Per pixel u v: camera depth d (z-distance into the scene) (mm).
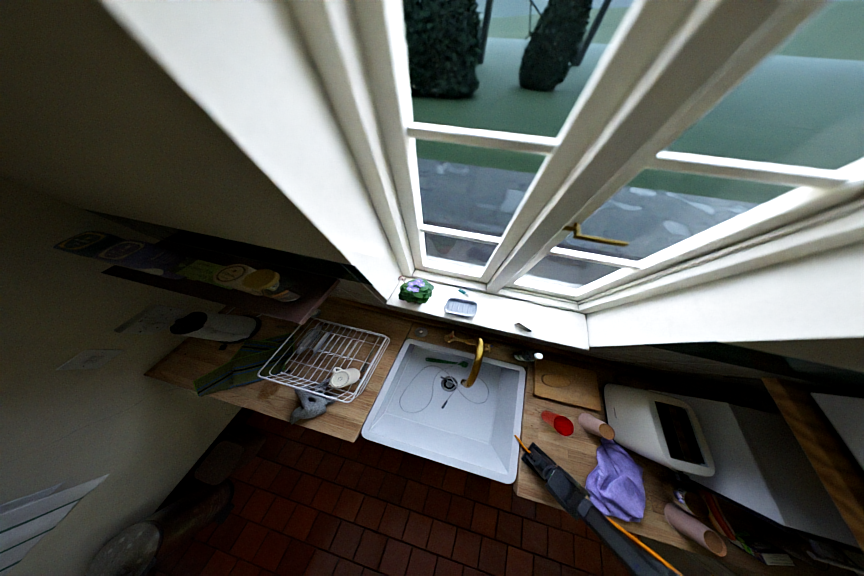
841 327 253
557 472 557
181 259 552
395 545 1046
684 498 607
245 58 170
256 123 192
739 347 362
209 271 503
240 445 1134
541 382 785
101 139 230
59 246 477
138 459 858
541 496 606
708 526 580
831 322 260
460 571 1003
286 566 995
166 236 610
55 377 595
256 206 293
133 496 888
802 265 300
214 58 154
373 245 496
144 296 707
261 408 719
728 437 547
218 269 508
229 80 165
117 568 774
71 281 565
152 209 411
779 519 437
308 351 827
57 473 663
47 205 498
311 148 254
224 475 1057
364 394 757
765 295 325
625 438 643
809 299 283
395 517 1105
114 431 756
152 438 879
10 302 497
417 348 1085
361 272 488
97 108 186
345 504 1129
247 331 855
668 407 613
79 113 198
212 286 556
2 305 490
